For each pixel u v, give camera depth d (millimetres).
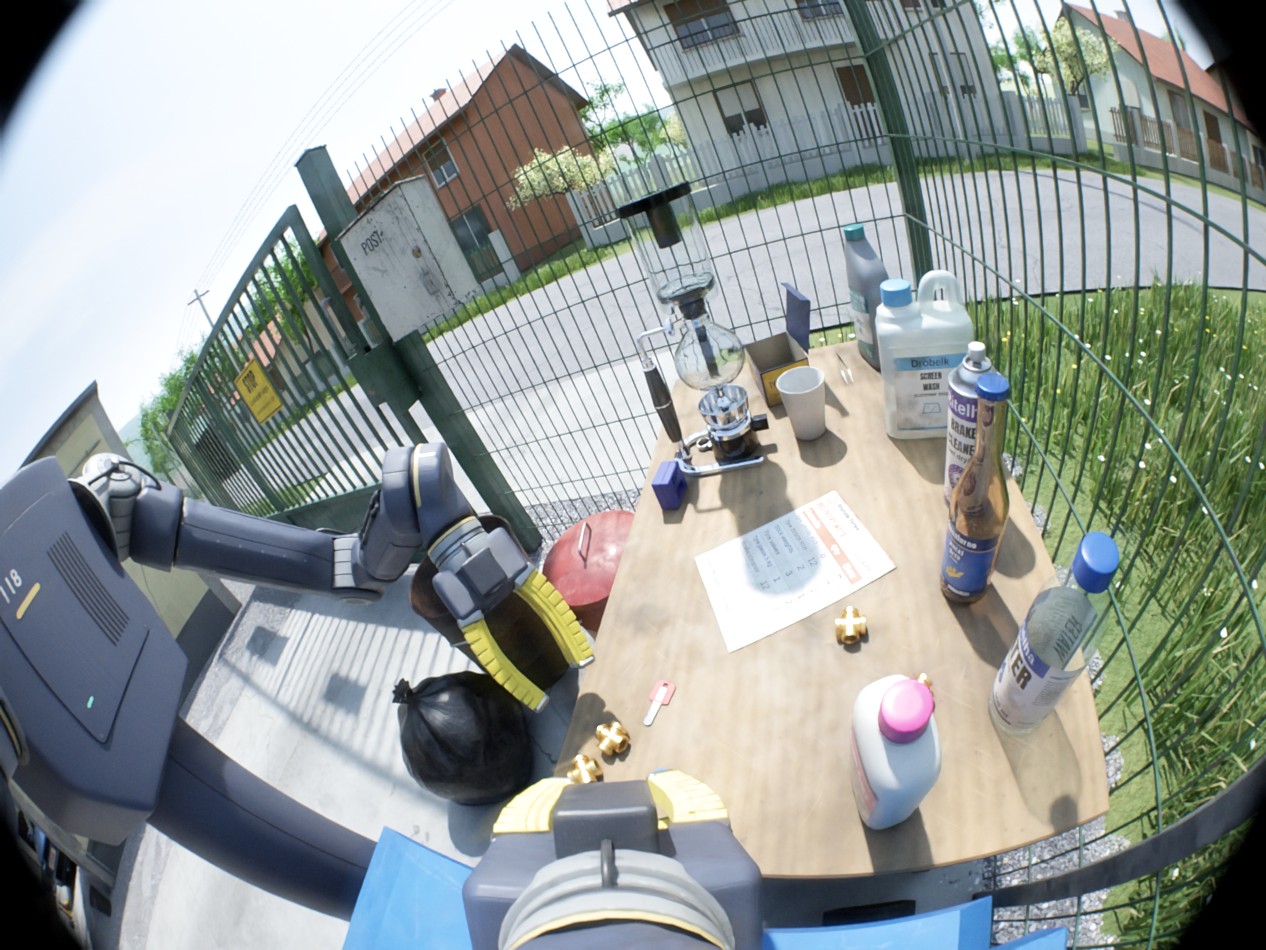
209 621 2835
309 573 543
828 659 392
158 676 241
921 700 184
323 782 1360
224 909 763
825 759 319
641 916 70
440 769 997
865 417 634
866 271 620
